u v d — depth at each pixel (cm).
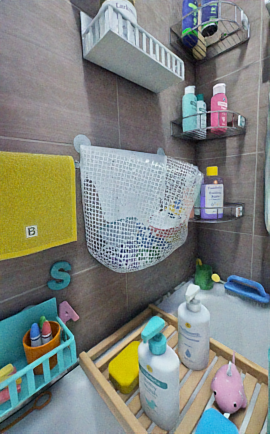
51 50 38.3
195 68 78.5
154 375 31.6
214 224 81.1
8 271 35.4
